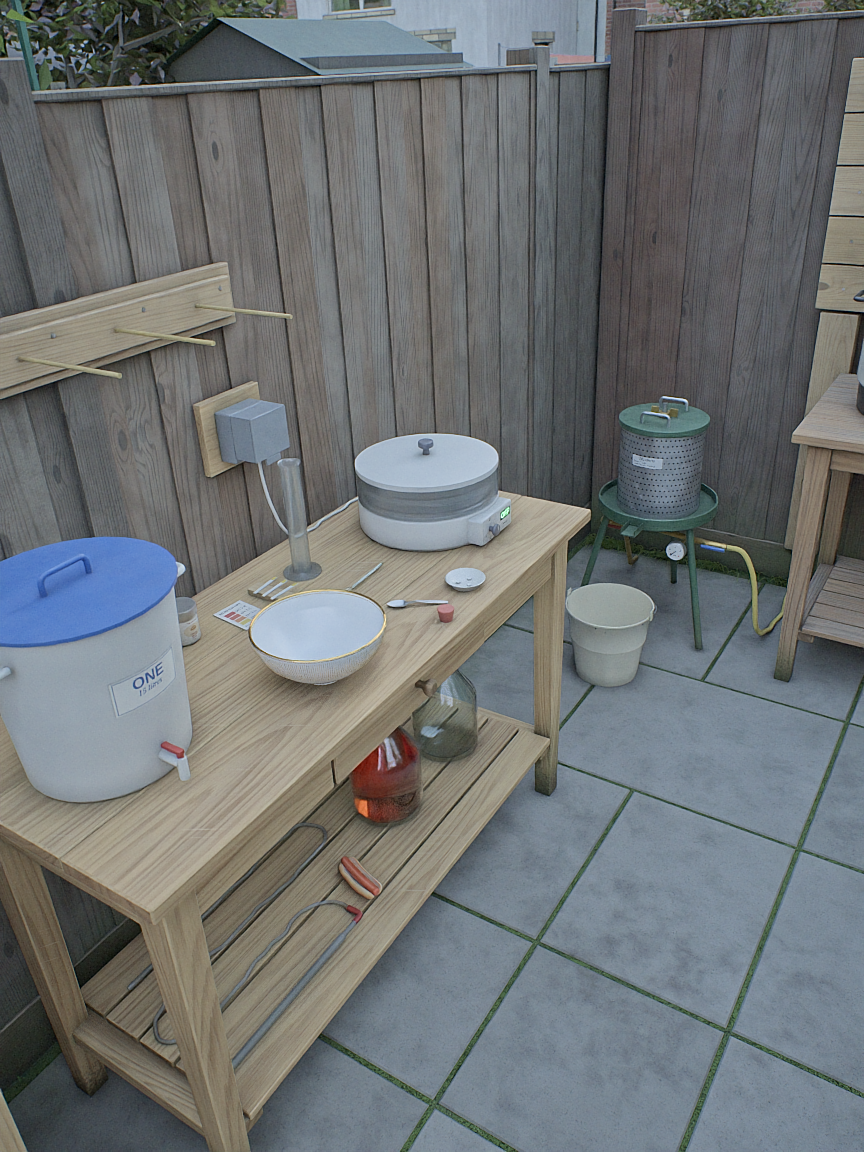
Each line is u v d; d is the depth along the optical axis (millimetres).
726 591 3536
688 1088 1841
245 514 2131
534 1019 1988
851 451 2539
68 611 1283
